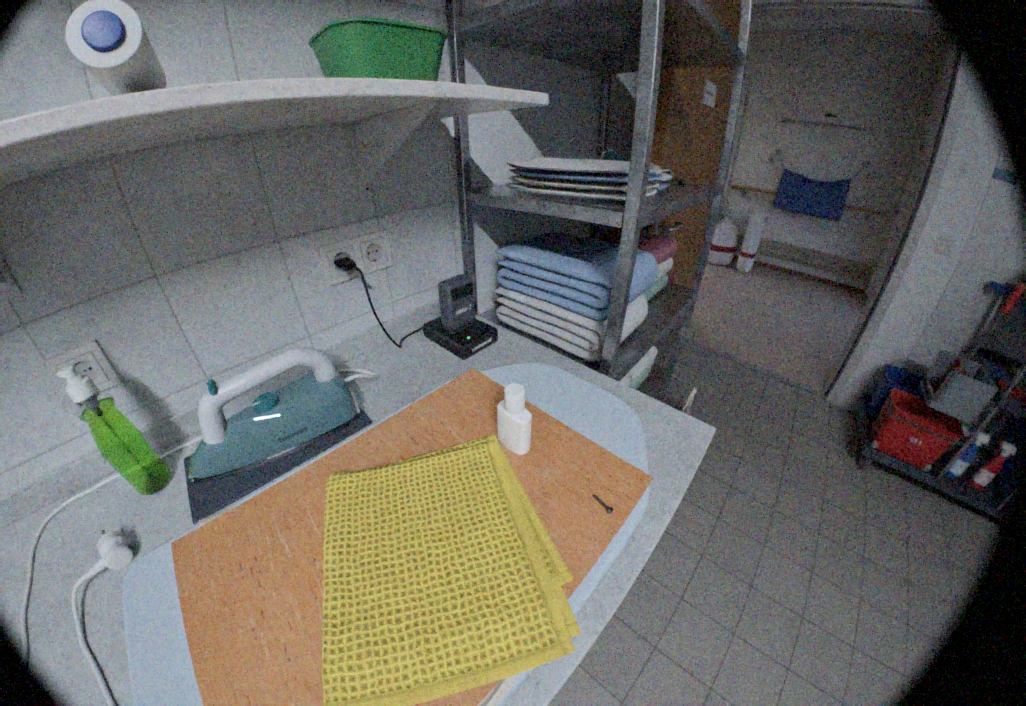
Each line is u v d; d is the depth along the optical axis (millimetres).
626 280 557
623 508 310
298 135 507
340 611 228
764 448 1457
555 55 786
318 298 637
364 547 278
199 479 435
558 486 339
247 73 419
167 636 205
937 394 926
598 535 289
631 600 985
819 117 2628
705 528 1167
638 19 502
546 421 421
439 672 199
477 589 246
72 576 293
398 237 715
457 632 219
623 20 513
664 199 624
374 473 349
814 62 2443
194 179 427
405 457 381
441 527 295
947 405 901
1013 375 813
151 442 480
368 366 697
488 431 411
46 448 369
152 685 171
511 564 263
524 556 268
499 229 935
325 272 621
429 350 740
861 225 2702
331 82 273
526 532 287
